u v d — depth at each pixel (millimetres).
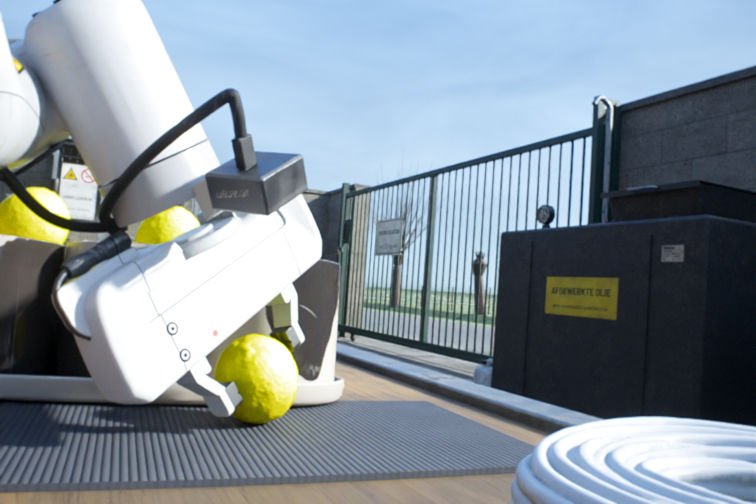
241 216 436
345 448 411
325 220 8945
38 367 499
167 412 477
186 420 455
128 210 381
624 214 2686
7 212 517
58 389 468
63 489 300
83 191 6770
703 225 2247
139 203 378
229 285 420
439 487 355
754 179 3273
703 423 276
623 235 2581
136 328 359
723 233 2273
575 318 2789
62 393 469
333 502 317
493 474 388
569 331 2815
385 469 369
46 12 348
